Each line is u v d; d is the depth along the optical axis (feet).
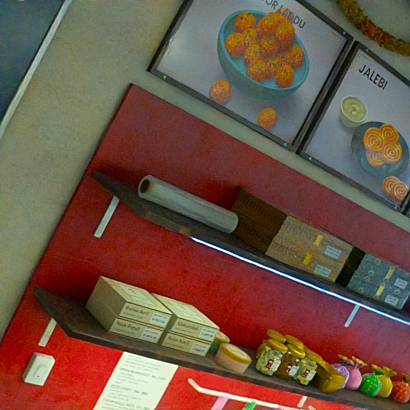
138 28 6.208
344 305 8.698
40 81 5.922
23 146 6.039
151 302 6.567
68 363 6.937
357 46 7.434
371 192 8.262
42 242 6.432
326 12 7.169
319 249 7.003
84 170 6.408
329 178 7.944
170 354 6.521
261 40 6.838
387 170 8.316
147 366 7.442
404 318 7.756
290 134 7.401
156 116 6.525
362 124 7.869
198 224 6.375
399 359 9.691
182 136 6.736
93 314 6.468
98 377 7.179
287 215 6.628
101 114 6.309
